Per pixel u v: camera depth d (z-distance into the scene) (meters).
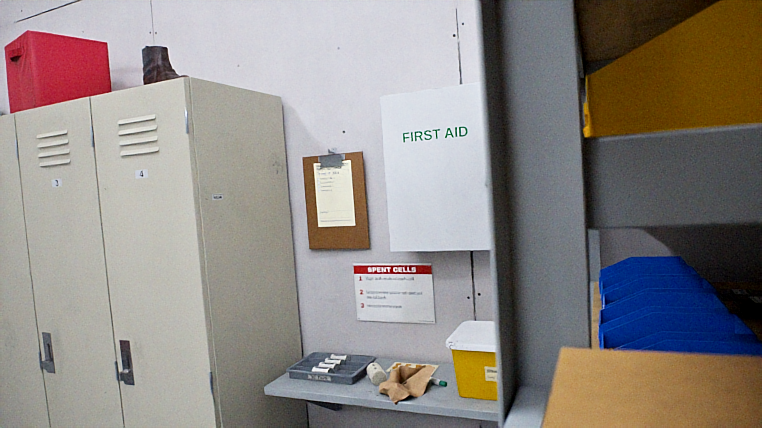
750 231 1.297
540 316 0.250
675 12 0.946
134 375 1.538
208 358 1.415
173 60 1.989
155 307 1.478
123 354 1.538
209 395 1.425
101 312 1.571
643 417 0.125
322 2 1.718
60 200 1.604
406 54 1.619
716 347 0.638
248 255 1.589
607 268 1.331
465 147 1.419
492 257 0.221
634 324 0.802
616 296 1.067
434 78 1.590
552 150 0.241
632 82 0.313
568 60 0.235
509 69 0.246
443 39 1.569
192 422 1.460
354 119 1.708
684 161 0.252
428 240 1.484
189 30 1.946
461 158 1.426
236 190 1.548
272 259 1.703
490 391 1.339
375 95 1.672
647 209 0.260
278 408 1.697
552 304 0.247
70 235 1.598
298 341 1.826
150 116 1.422
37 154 1.631
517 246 0.252
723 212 0.247
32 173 1.648
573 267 0.242
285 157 1.797
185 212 1.402
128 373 1.543
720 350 0.636
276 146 1.750
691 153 0.250
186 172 1.389
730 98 0.294
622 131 0.317
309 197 1.775
